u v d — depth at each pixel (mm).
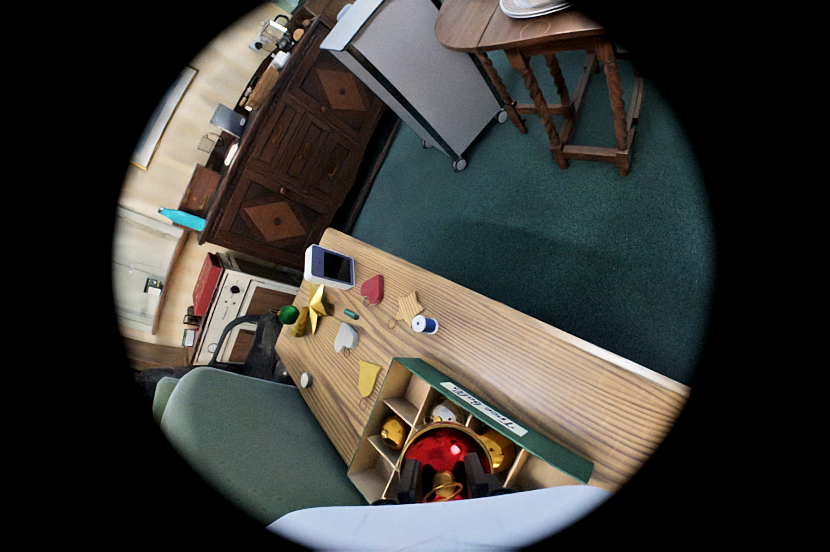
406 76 1049
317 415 608
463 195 1461
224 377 596
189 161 1569
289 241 1745
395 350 517
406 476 112
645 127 945
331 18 1509
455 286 479
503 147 1382
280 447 499
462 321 444
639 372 278
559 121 1211
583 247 1000
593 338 891
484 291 1215
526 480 309
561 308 990
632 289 854
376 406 423
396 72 1021
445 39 747
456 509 63
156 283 1626
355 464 421
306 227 1796
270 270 2006
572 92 1204
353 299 646
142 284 1625
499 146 1401
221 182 1436
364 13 882
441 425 160
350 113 1750
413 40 963
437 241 1482
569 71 1244
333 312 683
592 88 1140
